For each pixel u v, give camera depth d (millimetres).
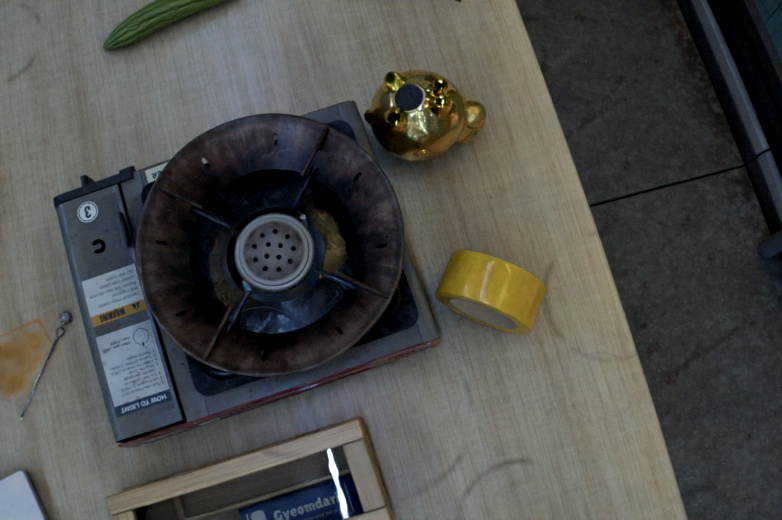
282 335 812
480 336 924
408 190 964
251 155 847
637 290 1704
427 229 953
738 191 1761
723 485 1607
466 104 910
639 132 1790
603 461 891
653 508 879
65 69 998
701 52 1838
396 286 789
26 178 963
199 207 801
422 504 879
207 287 852
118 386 814
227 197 876
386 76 887
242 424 897
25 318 921
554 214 959
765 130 1686
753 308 1698
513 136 982
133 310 833
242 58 1003
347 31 1013
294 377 823
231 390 819
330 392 907
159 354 822
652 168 1770
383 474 886
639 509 879
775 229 1719
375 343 832
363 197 833
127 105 987
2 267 935
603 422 902
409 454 891
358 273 827
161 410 809
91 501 873
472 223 955
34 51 1005
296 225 850
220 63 1001
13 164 967
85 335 918
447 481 885
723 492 1604
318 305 849
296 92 992
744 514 1593
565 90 1812
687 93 1816
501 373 914
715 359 1671
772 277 1715
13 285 930
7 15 1018
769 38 1568
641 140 1786
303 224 854
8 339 915
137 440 812
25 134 977
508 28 1017
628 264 1718
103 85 993
